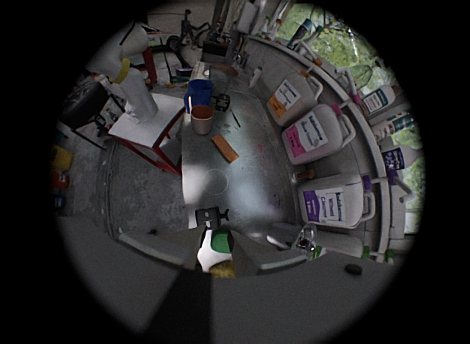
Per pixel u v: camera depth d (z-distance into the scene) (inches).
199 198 9.73
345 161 8.78
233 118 14.35
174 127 42.89
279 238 8.98
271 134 15.40
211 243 7.93
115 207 22.03
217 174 11.15
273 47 11.51
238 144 13.35
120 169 26.51
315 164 14.18
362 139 5.67
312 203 10.46
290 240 7.42
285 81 9.82
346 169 8.77
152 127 11.71
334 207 7.43
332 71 6.61
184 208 37.25
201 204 9.66
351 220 5.32
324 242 8.56
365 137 4.93
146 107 9.51
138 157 32.08
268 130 15.91
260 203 12.48
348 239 6.16
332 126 6.57
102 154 21.01
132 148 15.03
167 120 13.08
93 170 17.02
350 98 4.16
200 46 93.53
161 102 13.06
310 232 7.93
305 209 11.67
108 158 23.14
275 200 13.62
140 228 26.13
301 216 12.72
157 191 33.80
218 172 11.26
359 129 5.69
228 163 12.03
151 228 28.60
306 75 7.51
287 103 11.56
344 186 6.30
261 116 16.86
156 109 11.92
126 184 27.18
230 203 10.93
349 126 5.50
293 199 12.71
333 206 7.55
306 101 9.20
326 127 7.23
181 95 48.81
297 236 6.96
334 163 10.62
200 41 88.00
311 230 8.16
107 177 22.01
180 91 49.29
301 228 7.45
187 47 79.00
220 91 15.27
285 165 13.65
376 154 3.96
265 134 16.36
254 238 10.95
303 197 11.89
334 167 10.71
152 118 11.88
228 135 13.08
